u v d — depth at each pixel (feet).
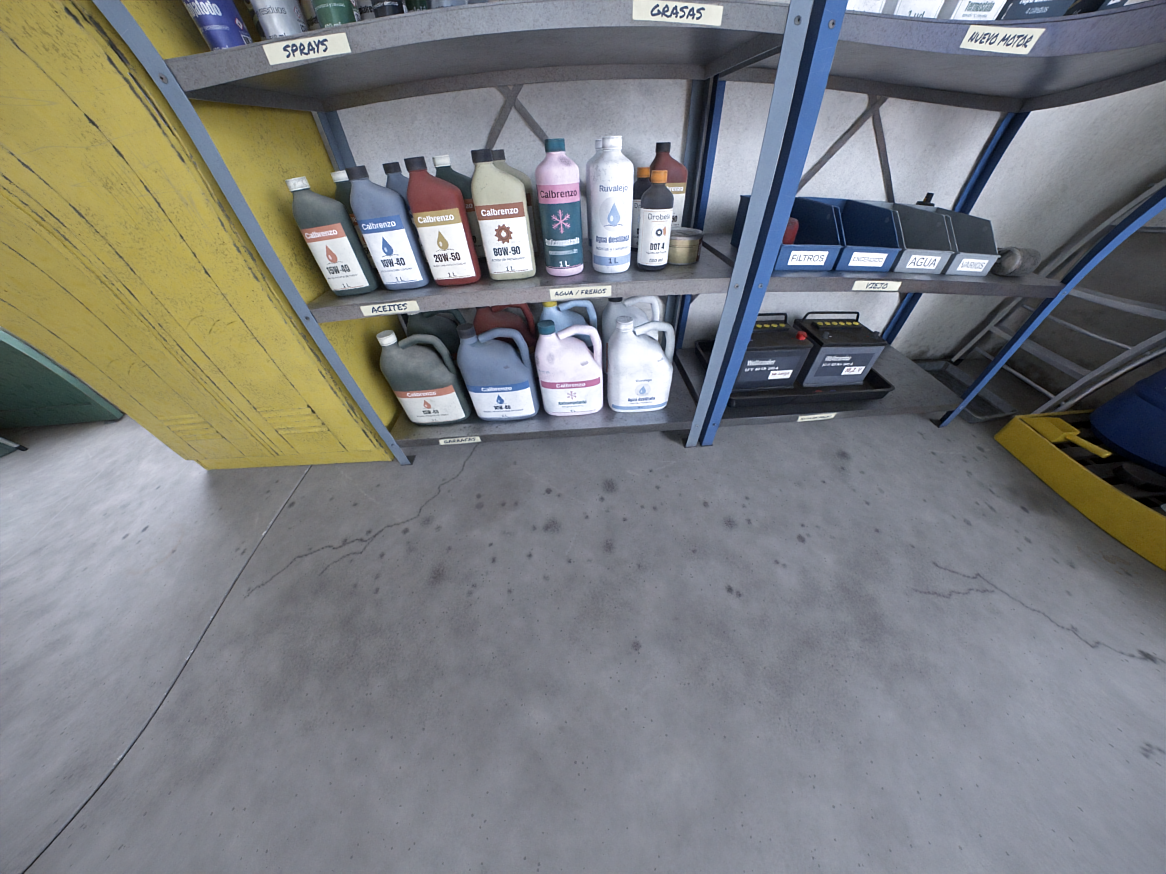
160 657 1.895
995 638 1.777
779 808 1.360
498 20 1.160
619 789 1.484
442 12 1.124
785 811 1.348
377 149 2.464
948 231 2.078
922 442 3.171
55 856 1.277
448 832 1.356
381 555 2.544
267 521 2.801
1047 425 2.633
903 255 2.070
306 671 1.903
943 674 1.686
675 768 1.535
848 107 2.337
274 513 2.869
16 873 1.261
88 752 1.516
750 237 1.867
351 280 2.097
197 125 1.269
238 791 1.418
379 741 1.644
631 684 1.853
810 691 1.737
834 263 2.161
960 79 1.838
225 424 2.739
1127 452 2.352
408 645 2.045
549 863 1.270
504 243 2.002
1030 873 1.121
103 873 1.230
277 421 2.742
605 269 2.154
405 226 1.916
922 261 2.096
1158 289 2.720
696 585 2.281
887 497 2.706
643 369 2.787
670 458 3.206
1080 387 2.823
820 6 1.137
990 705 1.527
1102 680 1.541
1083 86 1.910
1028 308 3.390
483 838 1.342
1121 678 1.543
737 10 1.147
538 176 1.776
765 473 3.003
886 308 3.763
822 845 1.233
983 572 2.111
